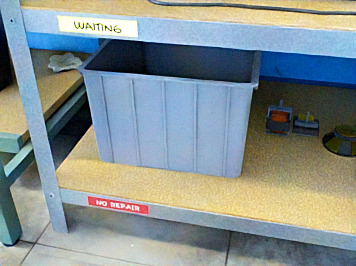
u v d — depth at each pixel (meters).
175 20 0.588
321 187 0.822
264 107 1.096
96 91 0.790
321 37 0.554
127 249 0.856
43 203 0.973
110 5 0.634
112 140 0.851
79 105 1.110
